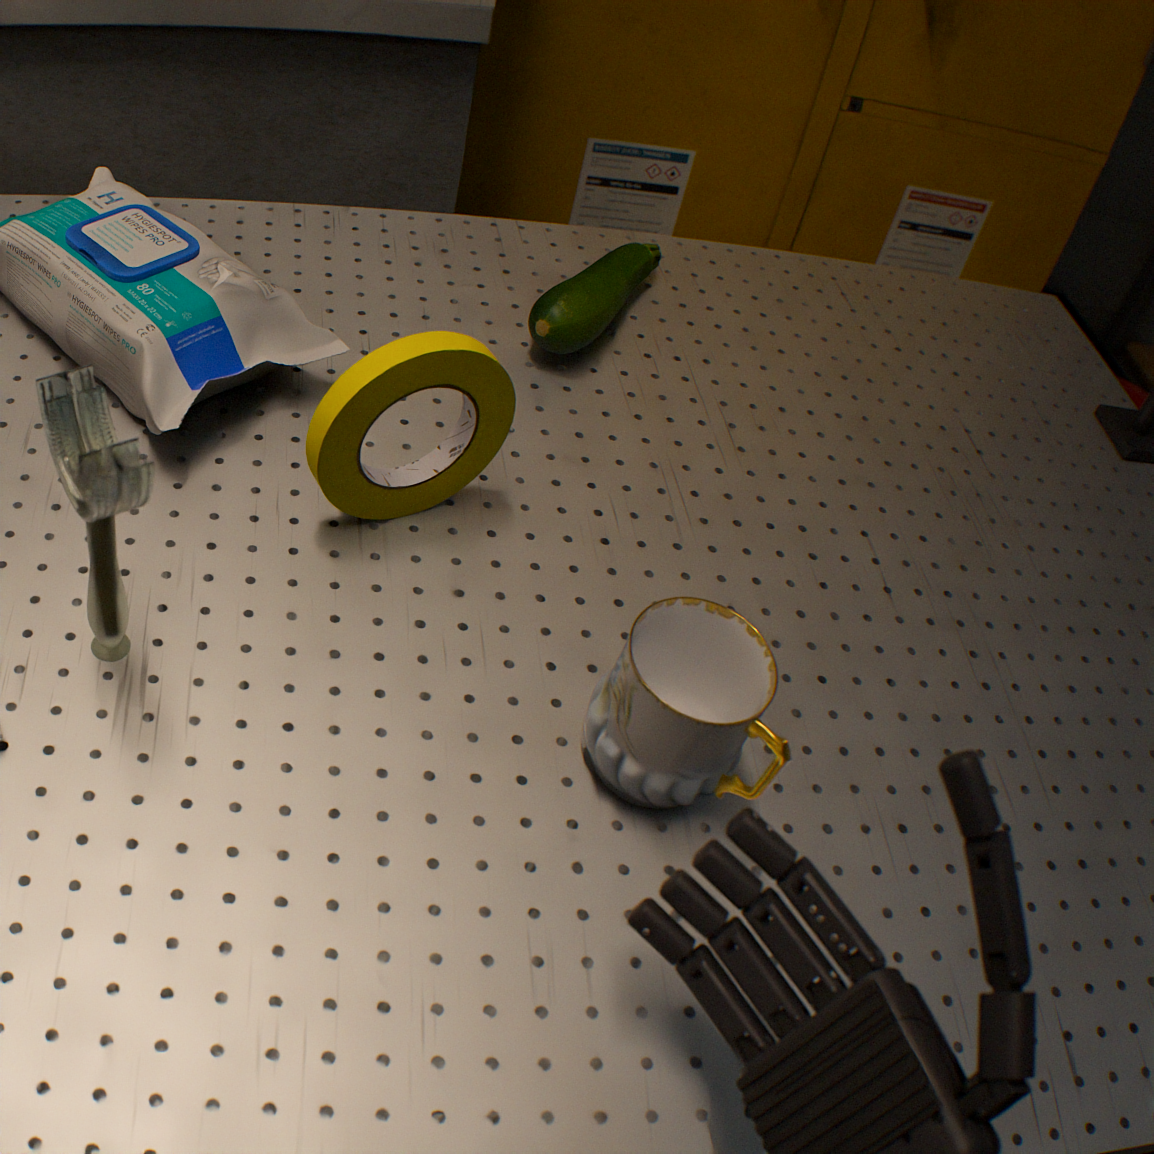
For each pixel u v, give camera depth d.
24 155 1.177
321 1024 0.475
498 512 0.689
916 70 1.137
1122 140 1.552
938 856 0.509
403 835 0.539
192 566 0.664
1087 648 0.596
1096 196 1.649
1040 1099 0.412
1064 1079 0.416
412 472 0.674
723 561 0.657
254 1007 0.482
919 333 0.830
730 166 1.291
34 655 0.621
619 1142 0.428
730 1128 0.427
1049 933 0.470
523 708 0.588
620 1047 0.458
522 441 0.734
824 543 0.665
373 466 0.719
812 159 1.256
